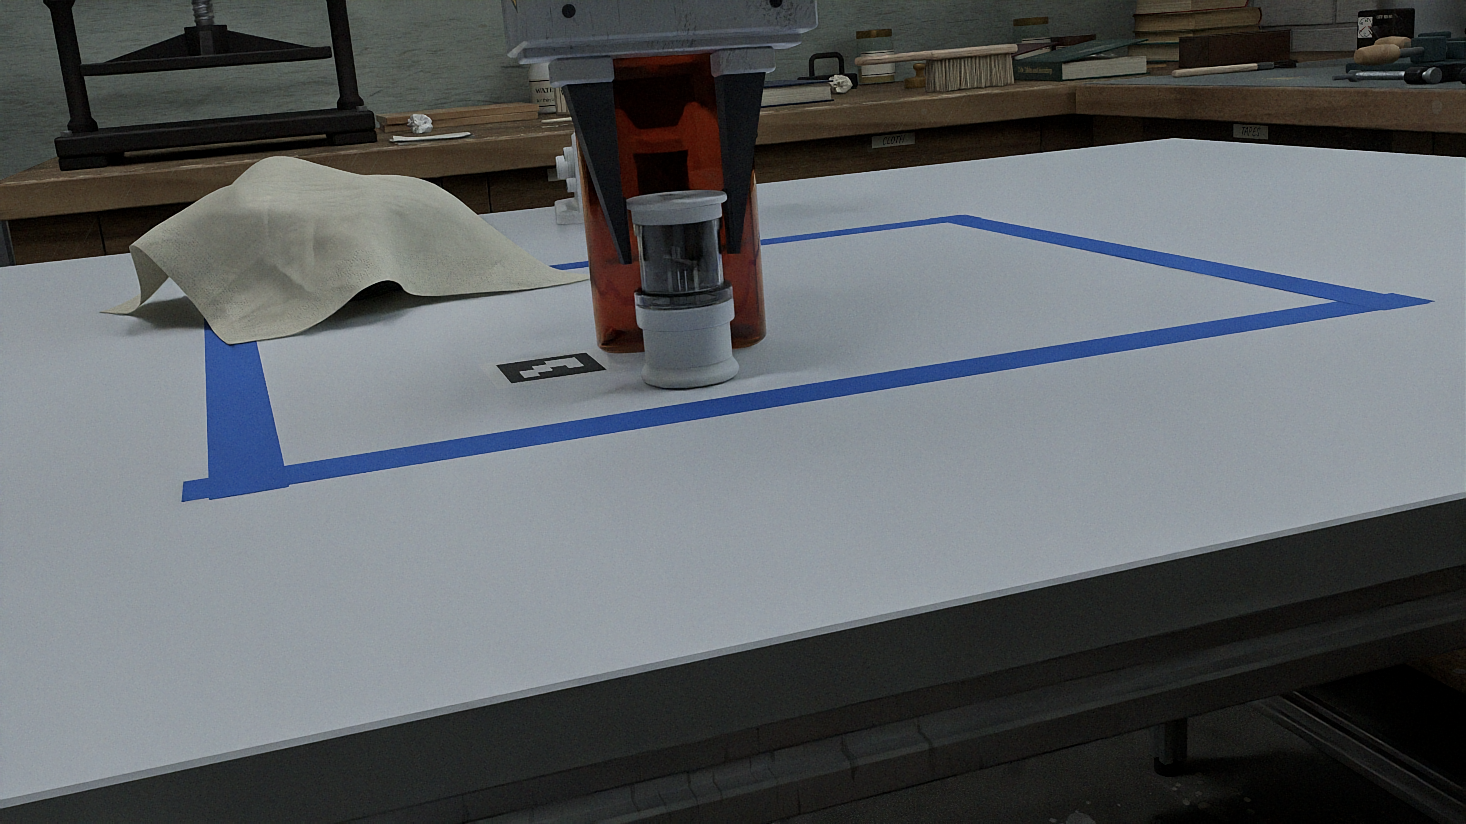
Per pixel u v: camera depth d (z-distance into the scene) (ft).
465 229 3.356
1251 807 6.104
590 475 1.864
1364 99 5.334
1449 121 4.966
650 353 2.305
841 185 5.053
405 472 1.942
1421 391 1.955
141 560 1.668
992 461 1.793
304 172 3.400
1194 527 1.516
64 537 1.775
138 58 6.754
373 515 1.768
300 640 1.398
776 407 2.130
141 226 6.130
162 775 1.161
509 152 6.456
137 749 1.196
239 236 3.166
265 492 1.899
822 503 1.684
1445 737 6.548
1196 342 2.334
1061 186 4.539
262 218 3.166
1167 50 9.016
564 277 3.412
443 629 1.398
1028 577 1.416
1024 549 1.490
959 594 1.387
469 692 1.256
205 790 1.176
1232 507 1.566
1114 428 1.893
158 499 1.905
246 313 3.117
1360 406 1.907
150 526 1.792
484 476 1.895
